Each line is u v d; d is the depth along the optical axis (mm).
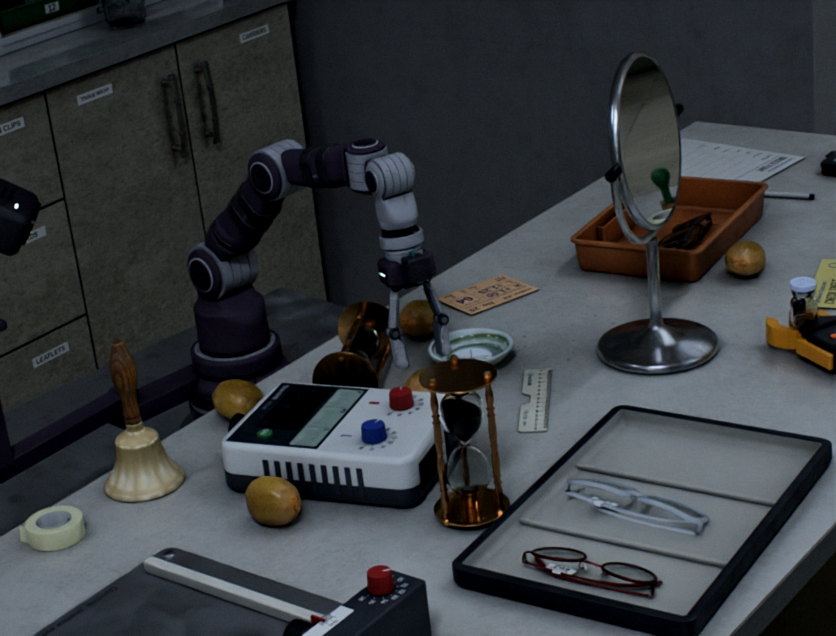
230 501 1709
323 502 1687
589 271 2166
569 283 2136
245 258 2044
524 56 3248
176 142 3280
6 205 1752
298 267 3621
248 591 1507
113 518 1702
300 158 1866
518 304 2092
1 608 1567
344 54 3522
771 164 2460
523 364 1932
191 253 2046
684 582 1476
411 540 1602
